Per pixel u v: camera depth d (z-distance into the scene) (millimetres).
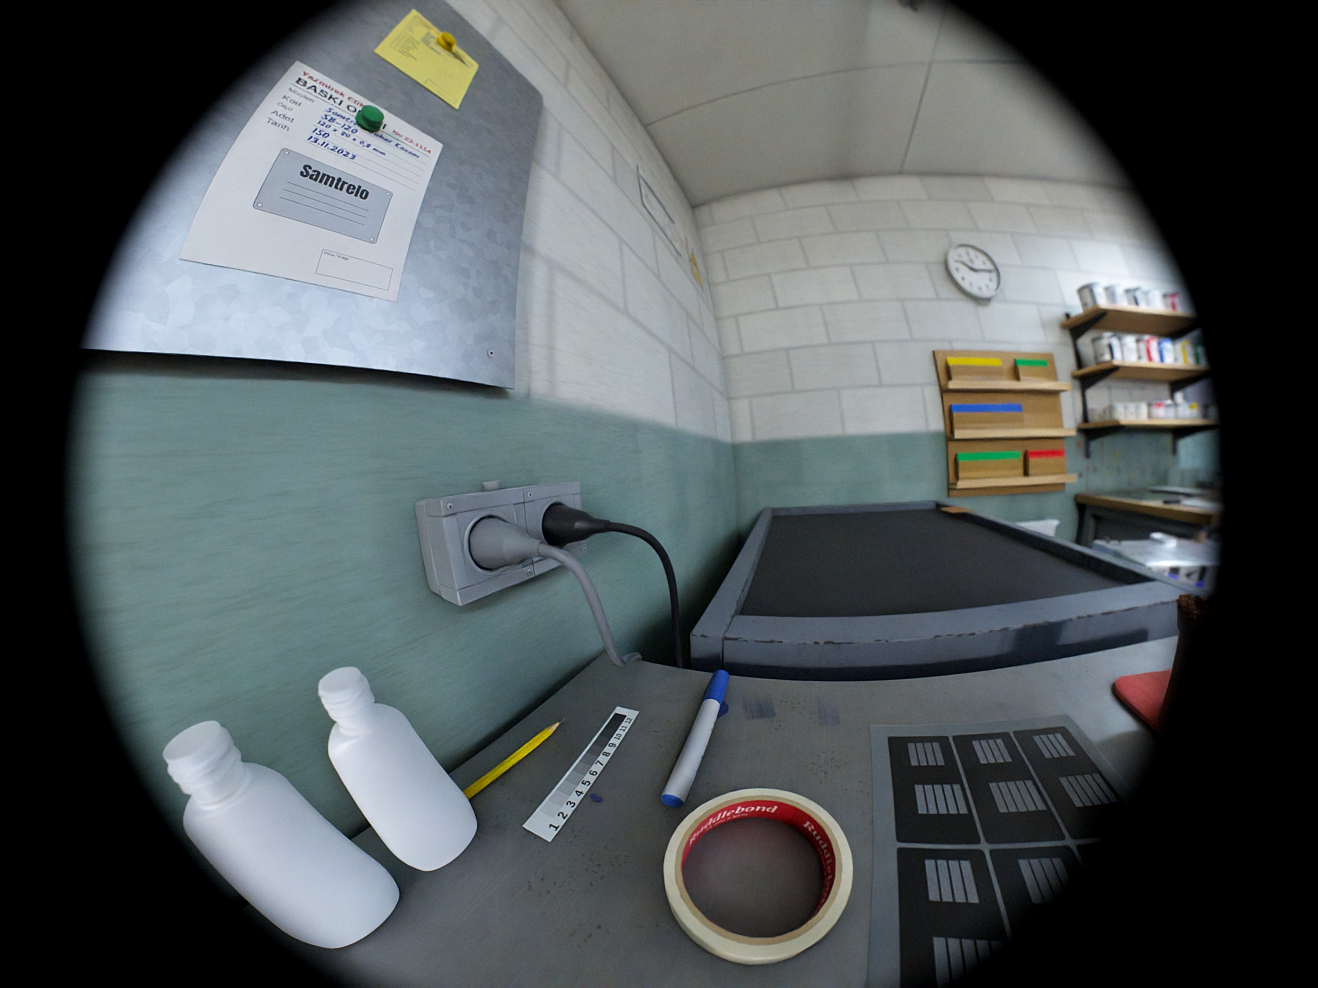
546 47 198
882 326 923
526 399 297
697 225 1216
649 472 550
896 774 101
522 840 97
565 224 336
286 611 94
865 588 398
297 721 79
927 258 735
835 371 1059
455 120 132
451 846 76
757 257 1120
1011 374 631
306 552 112
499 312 240
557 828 109
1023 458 648
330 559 127
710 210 1168
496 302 235
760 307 1162
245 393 74
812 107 481
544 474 320
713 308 1256
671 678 276
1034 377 550
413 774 79
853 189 807
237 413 72
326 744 89
